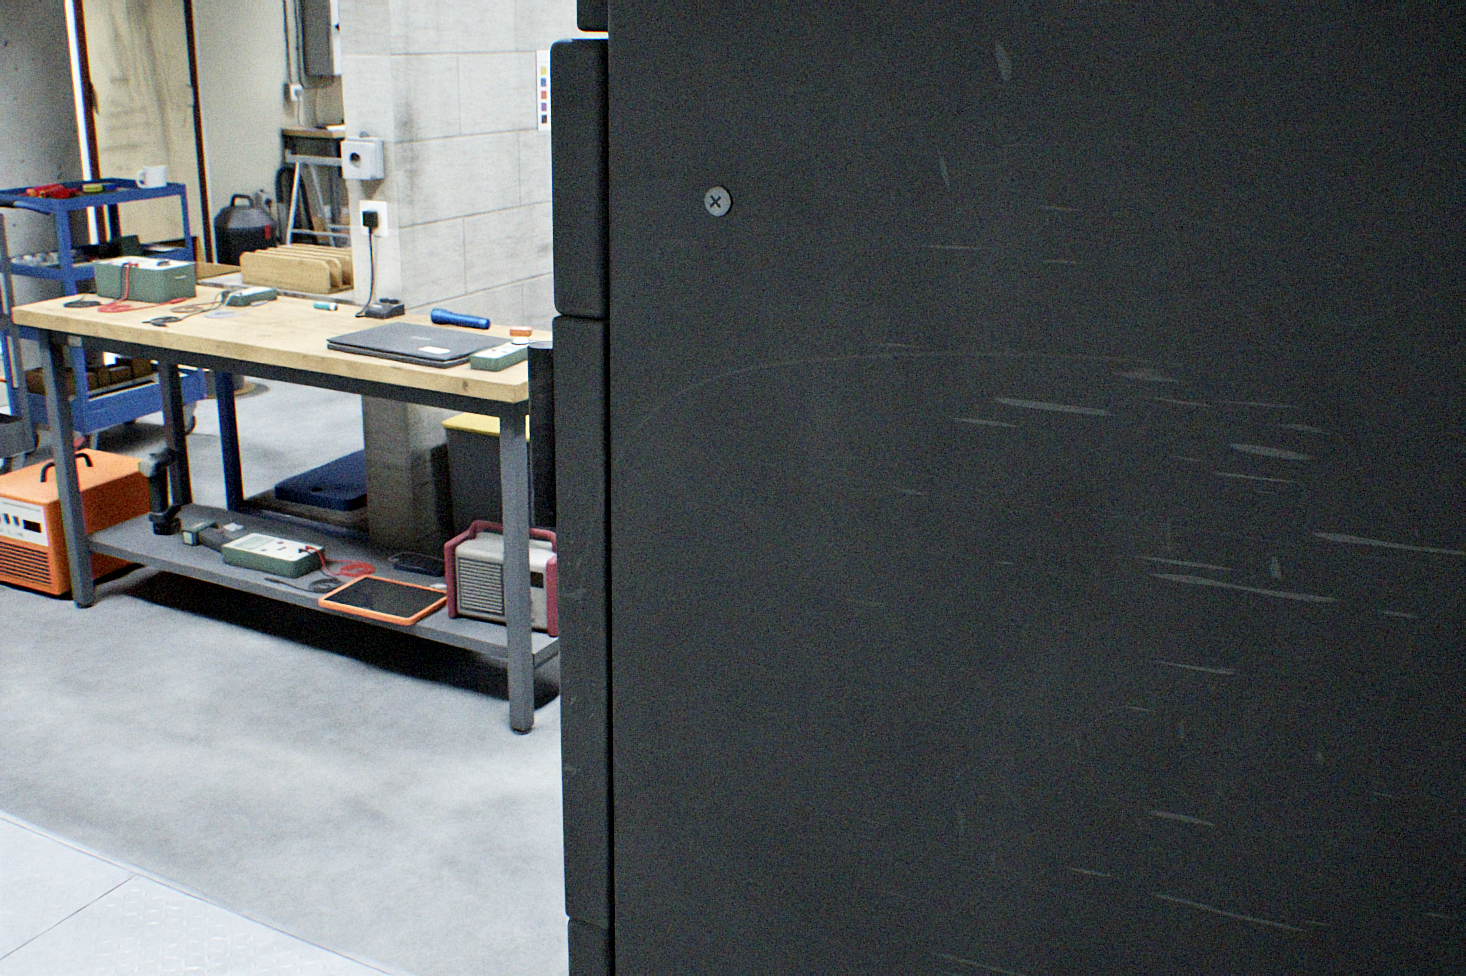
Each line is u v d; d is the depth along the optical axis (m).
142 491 3.920
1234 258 0.343
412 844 2.673
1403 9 0.312
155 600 3.747
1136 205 0.350
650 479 0.439
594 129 0.416
